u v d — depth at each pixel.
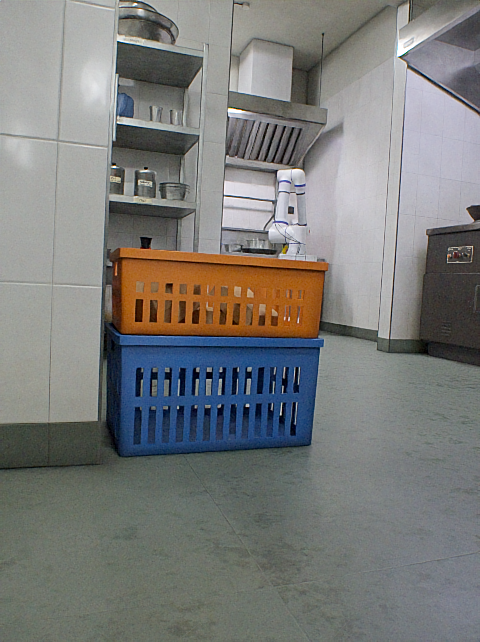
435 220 3.726
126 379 1.180
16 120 1.029
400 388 2.281
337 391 2.140
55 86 1.047
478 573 0.755
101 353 1.121
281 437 1.333
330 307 5.296
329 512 0.954
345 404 1.897
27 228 1.052
